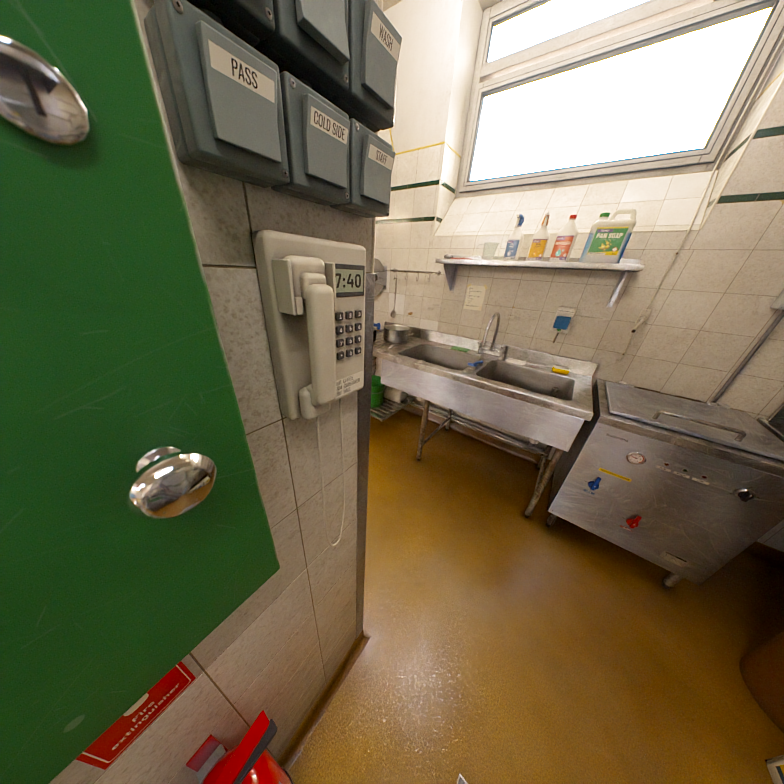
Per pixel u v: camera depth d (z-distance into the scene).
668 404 1.334
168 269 0.109
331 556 0.616
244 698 0.512
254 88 0.177
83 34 0.076
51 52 0.073
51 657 0.120
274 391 0.332
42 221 0.081
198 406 0.136
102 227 0.091
